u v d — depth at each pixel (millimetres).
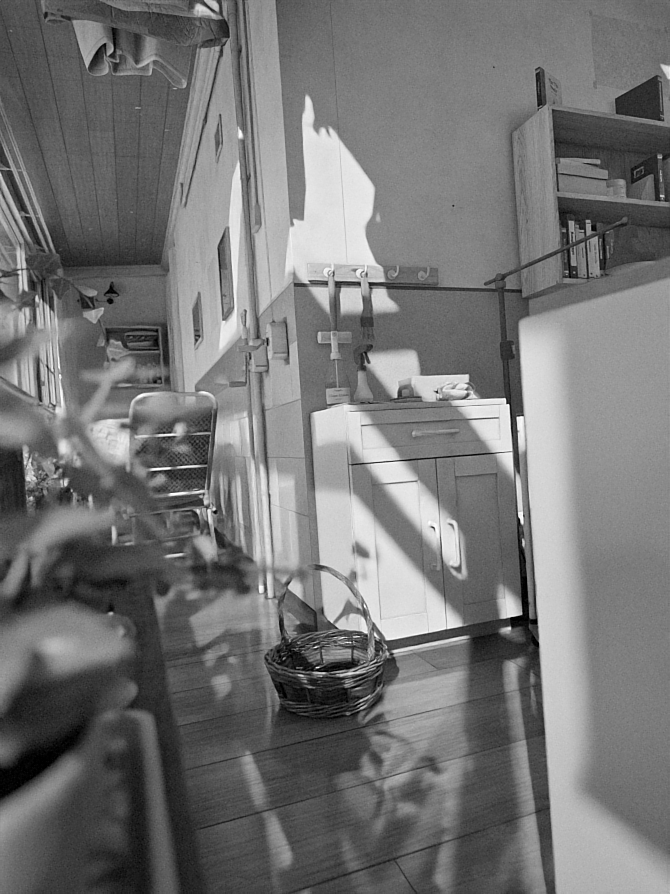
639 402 500
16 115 3667
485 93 2227
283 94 1963
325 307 2000
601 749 555
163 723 402
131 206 5226
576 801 584
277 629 2052
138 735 352
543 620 606
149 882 235
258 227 2351
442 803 1022
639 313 495
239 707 1454
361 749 1218
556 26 2343
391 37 2100
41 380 6009
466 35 2204
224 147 2976
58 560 200
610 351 521
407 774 1117
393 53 2101
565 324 560
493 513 1804
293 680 1352
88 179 4623
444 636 1808
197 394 2925
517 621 1968
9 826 131
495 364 2223
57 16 1446
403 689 1495
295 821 999
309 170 1989
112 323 6809
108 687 191
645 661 510
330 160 2015
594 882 571
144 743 323
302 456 1988
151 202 5197
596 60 2408
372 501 1665
